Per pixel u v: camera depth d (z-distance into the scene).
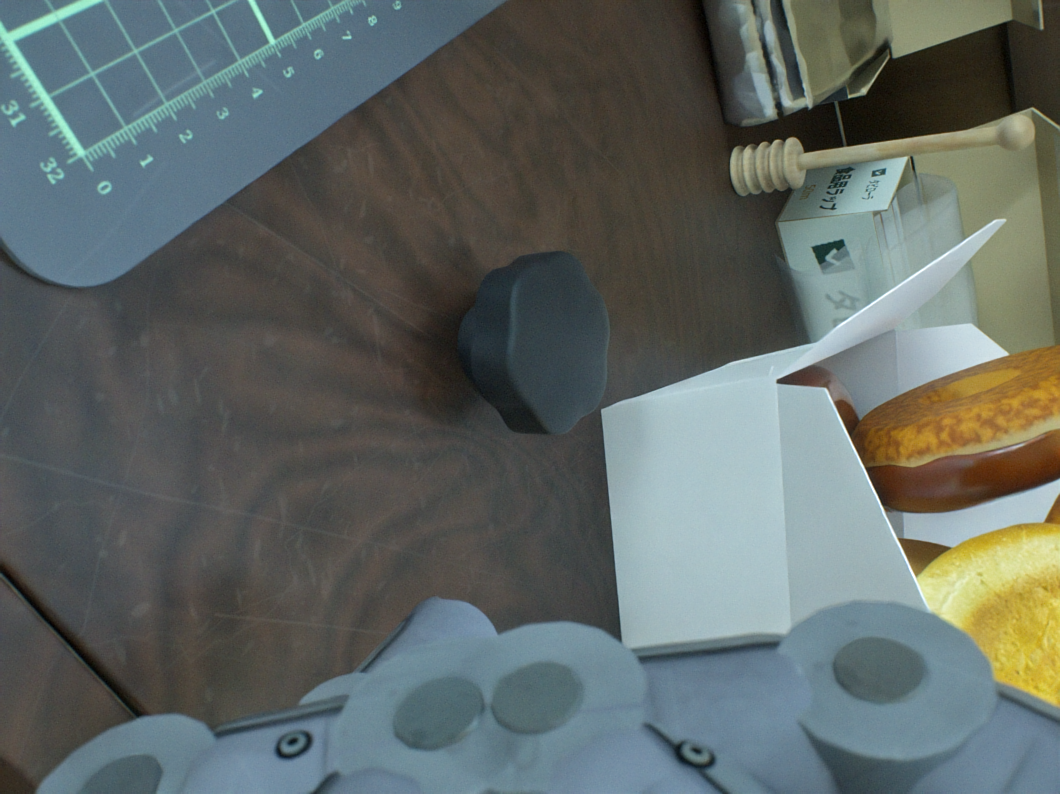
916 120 0.474
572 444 0.279
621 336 0.303
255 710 0.185
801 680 0.082
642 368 0.314
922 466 0.269
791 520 0.243
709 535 0.267
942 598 0.213
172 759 0.089
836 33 0.348
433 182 0.228
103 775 0.088
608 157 0.296
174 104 0.167
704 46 0.353
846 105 0.486
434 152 0.228
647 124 0.317
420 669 0.092
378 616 0.213
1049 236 0.430
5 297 0.145
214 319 0.177
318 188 0.198
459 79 0.236
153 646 0.167
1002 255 0.443
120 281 0.161
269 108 0.184
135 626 0.164
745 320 0.386
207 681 0.176
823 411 0.223
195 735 0.091
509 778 0.078
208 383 0.176
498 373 0.214
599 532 0.292
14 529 0.147
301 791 0.082
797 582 0.244
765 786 0.078
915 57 0.454
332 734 0.087
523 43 0.258
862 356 0.342
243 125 0.179
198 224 0.174
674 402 0.268
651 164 0.319
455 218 0.235
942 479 0.266
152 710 0.166
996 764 0.072
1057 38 0.413
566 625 0.094
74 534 0.155
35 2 0.146
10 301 0.146
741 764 0.078
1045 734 0.074
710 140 0.358
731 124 0.366
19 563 0.147
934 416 0.273
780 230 0.414
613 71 0.298
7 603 0.148
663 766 0.076
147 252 0.162
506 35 0.252
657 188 0.323
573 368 0.229
